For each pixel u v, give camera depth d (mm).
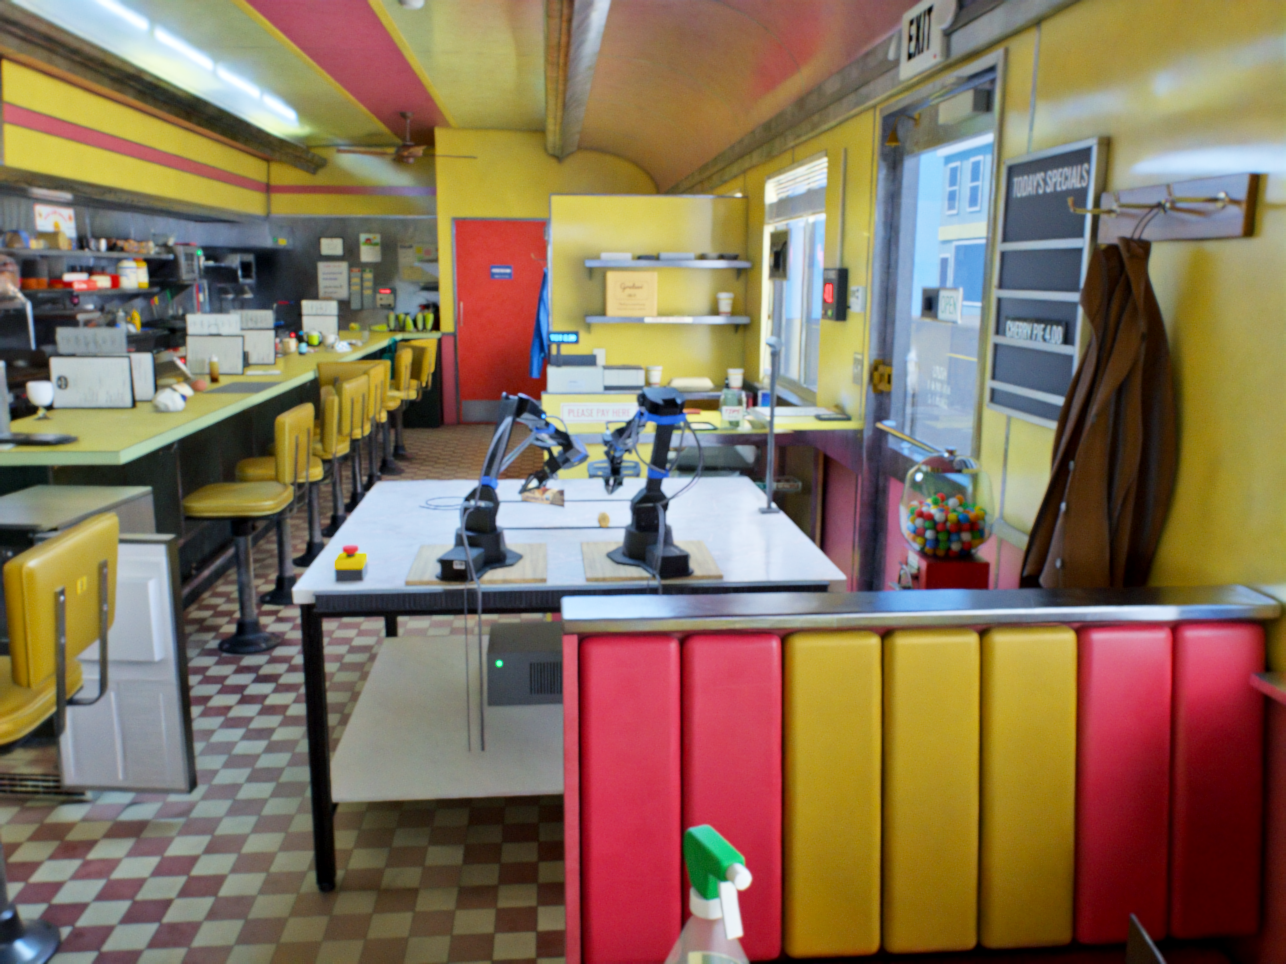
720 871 933
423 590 2472
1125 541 1910
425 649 3668
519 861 2775
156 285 9127
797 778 1560
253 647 4277
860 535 3746
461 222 10257
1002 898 1595
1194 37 1802
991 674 1581
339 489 6168
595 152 10247
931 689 1571
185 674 2878
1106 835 1605
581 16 4556
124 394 4534
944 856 1584
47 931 2432
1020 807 1591
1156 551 1931
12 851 2806
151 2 5413
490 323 10472
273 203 11627
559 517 3203
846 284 3904
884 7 3330
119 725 2895
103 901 2587
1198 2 1790
